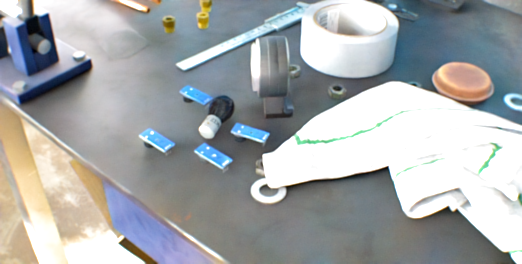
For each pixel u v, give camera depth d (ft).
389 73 2.124
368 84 2.063
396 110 1.734
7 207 5.356
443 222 1.539
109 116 1.892
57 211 5.341
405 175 1.590
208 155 1.688
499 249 1.461
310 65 2.149
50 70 2.041
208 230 1.509
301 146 1.682
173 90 2.015
